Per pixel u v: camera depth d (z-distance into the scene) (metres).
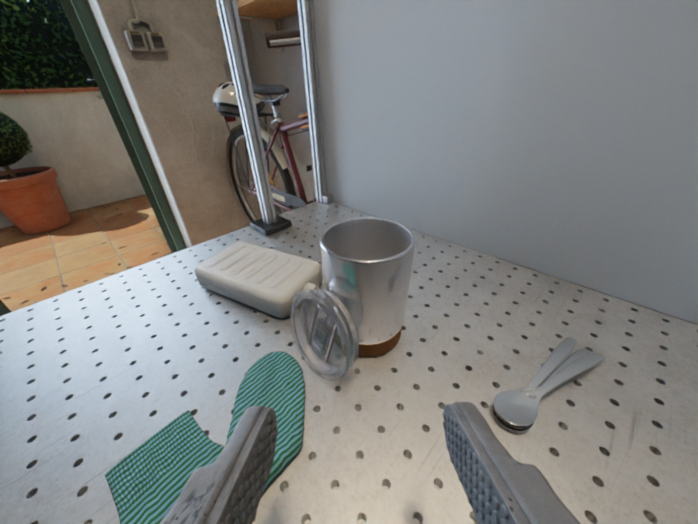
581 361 0.251
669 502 0.180
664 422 0.219
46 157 2.575
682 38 0.237
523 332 0.300
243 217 2.012
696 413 0.224
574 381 0.253
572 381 0.251
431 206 0.471
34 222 2.341
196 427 0.229
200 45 1.482
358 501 0.186
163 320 0.341
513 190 0.372
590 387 0.245
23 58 2.803
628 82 0.266
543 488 0.075
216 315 0.344
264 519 0.180
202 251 0.482
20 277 1.828
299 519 0.179
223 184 1.824
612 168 0.297
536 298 0.345
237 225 2.000
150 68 1.372
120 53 1.282
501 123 0.352
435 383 0.254
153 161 1.615
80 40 1.363
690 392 0.239
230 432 0.223
